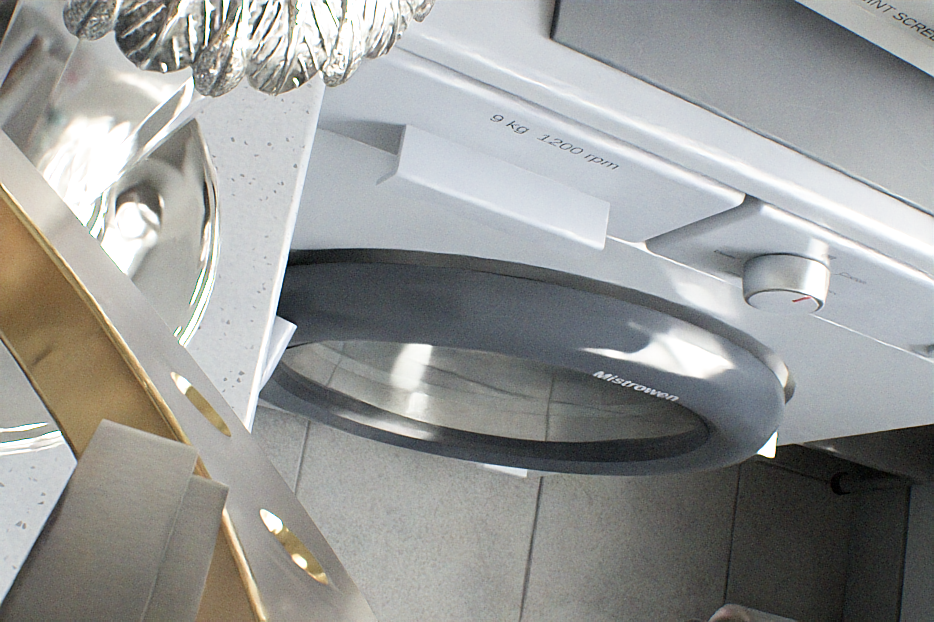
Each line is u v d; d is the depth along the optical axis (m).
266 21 0.178
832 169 0.640
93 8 0.172
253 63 0.182
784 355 0.880
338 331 0.833
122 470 0.058
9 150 0.141
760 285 0.694
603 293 0.848
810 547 1.717
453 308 0.794
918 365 0.852
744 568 1.654
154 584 0.052
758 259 0.699
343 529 1.392
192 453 0.063
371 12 0.188
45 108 0.237
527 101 0.585
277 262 0.429
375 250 0.837
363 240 0.796
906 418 0.984
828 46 0.648
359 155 0.670
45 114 0.240
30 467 0.378
